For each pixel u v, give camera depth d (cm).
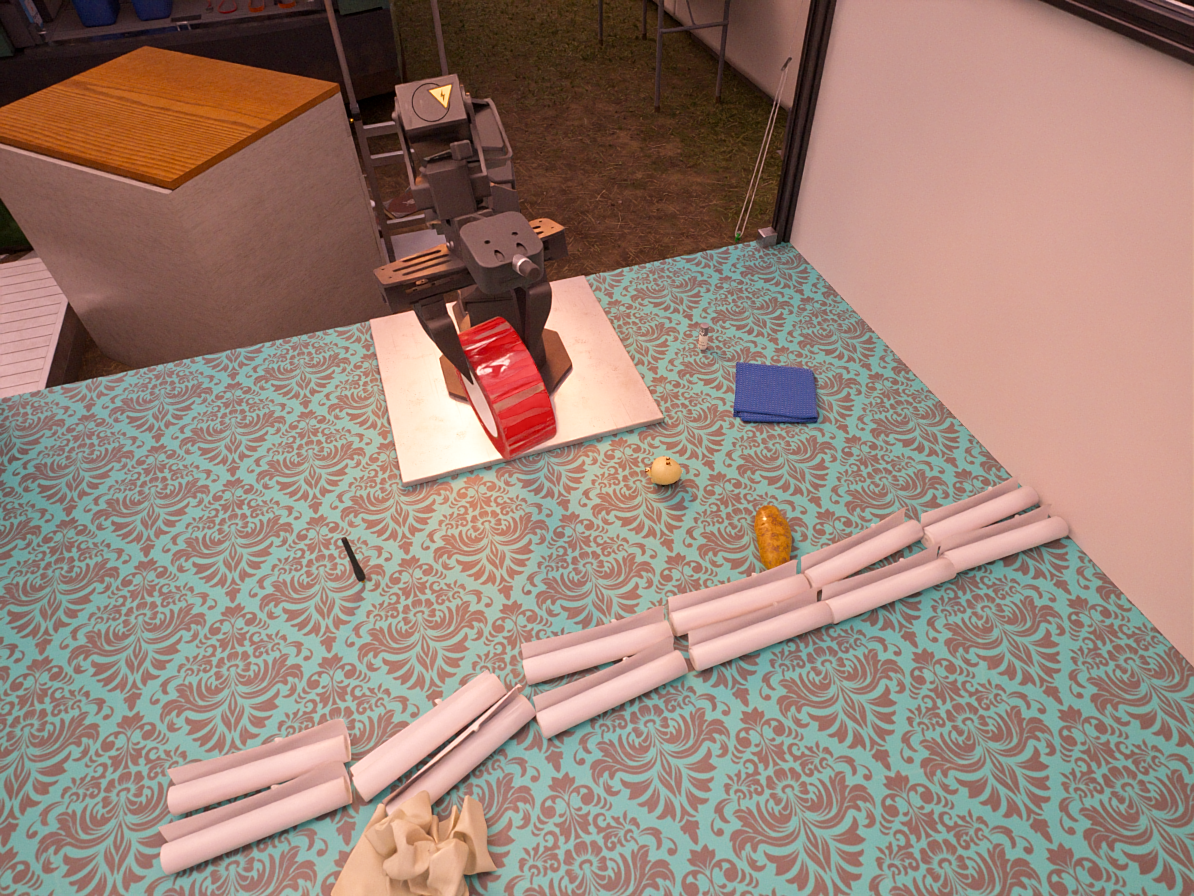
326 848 74.5
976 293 103.5
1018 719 81.9
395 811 72.4
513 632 90.5
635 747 80.7
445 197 53.0
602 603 93.0
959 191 101.9
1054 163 86.8
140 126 193.4
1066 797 76.3
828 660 87.1
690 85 397.6
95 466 110.6
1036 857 72.7
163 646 90.2
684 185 324.2
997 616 90.6
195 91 208.2
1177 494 82.3
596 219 306.4
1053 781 77.4
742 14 359.7
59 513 104.6
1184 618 85.1
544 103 385.7
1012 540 94.9
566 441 110.5
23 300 255.9
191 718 84.0
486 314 112.8
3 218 289.0
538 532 100.6
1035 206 90.8
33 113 200.5
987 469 106.6
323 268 226.8
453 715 80.2
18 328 244.9
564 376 120.1
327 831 75.6
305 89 207.4
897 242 116.8
